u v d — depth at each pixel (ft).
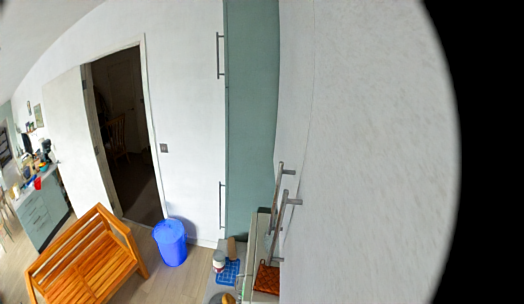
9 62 2.486
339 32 0.460
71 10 3.149
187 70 4.557
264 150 2.856
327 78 0.657
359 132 0.409
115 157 11.891
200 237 7.115
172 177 6.158
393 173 0.233
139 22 4.185
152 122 5.443
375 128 0.316
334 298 0.395
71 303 3.377
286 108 1.778
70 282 4.011
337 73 0.544
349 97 0.465
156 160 5.958
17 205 3.997
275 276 2.055
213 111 4.874
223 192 5.894
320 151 0.774
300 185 1.108
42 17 2.163
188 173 5.920
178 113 5.139
